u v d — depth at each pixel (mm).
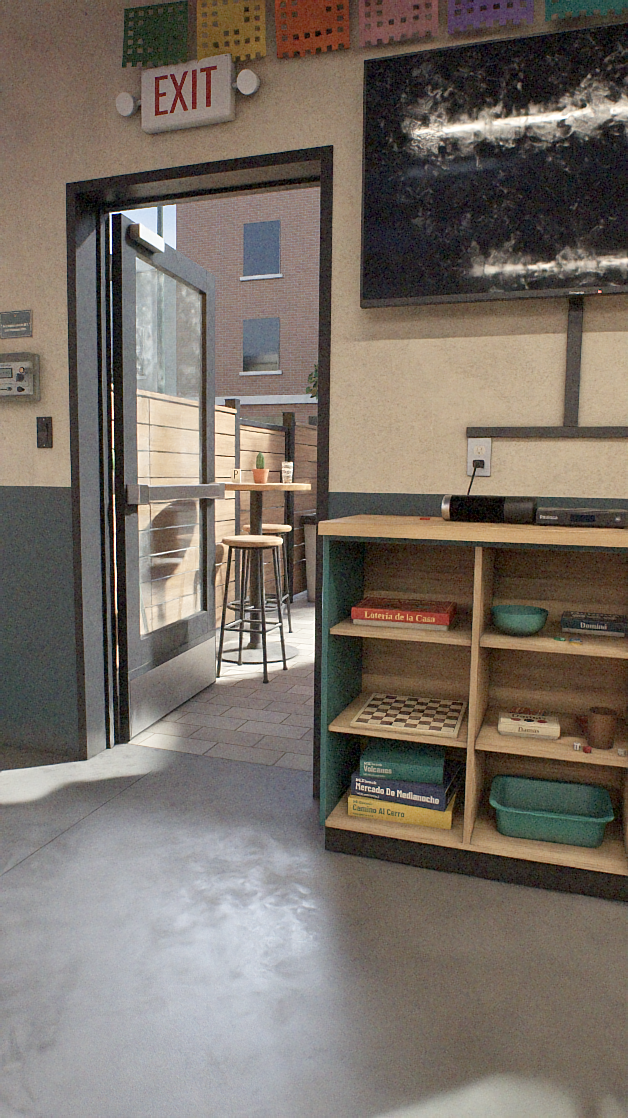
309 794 2524
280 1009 1489
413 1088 1292
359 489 2333
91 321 2673
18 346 2690
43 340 2652
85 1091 1271
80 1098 1256
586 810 2121
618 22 1859
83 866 2029
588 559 2125
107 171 2495
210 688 3760
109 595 2853
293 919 1803
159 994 1526
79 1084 1286
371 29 2123
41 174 2580
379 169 2099
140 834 2220
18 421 2726
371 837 2097
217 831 2249
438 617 2009
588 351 2072
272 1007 1495
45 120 2552
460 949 1691
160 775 2663
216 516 4859
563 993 1542
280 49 2228
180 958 1645
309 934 1743
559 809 2143
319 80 2229
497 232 2016
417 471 2268
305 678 3972
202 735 3078
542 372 2119
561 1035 1421
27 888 1912
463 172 2026
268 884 1958
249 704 3506
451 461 2231
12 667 2864
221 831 2250
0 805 2391
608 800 2024
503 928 1773
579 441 2107
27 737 2879
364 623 2076
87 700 2771
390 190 2096
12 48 2564
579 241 1952
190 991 1538
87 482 2705
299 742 3016
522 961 1648
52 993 1519
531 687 2218
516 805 2176
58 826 2258
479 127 1999
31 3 2520
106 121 2476
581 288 1964
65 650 2772
